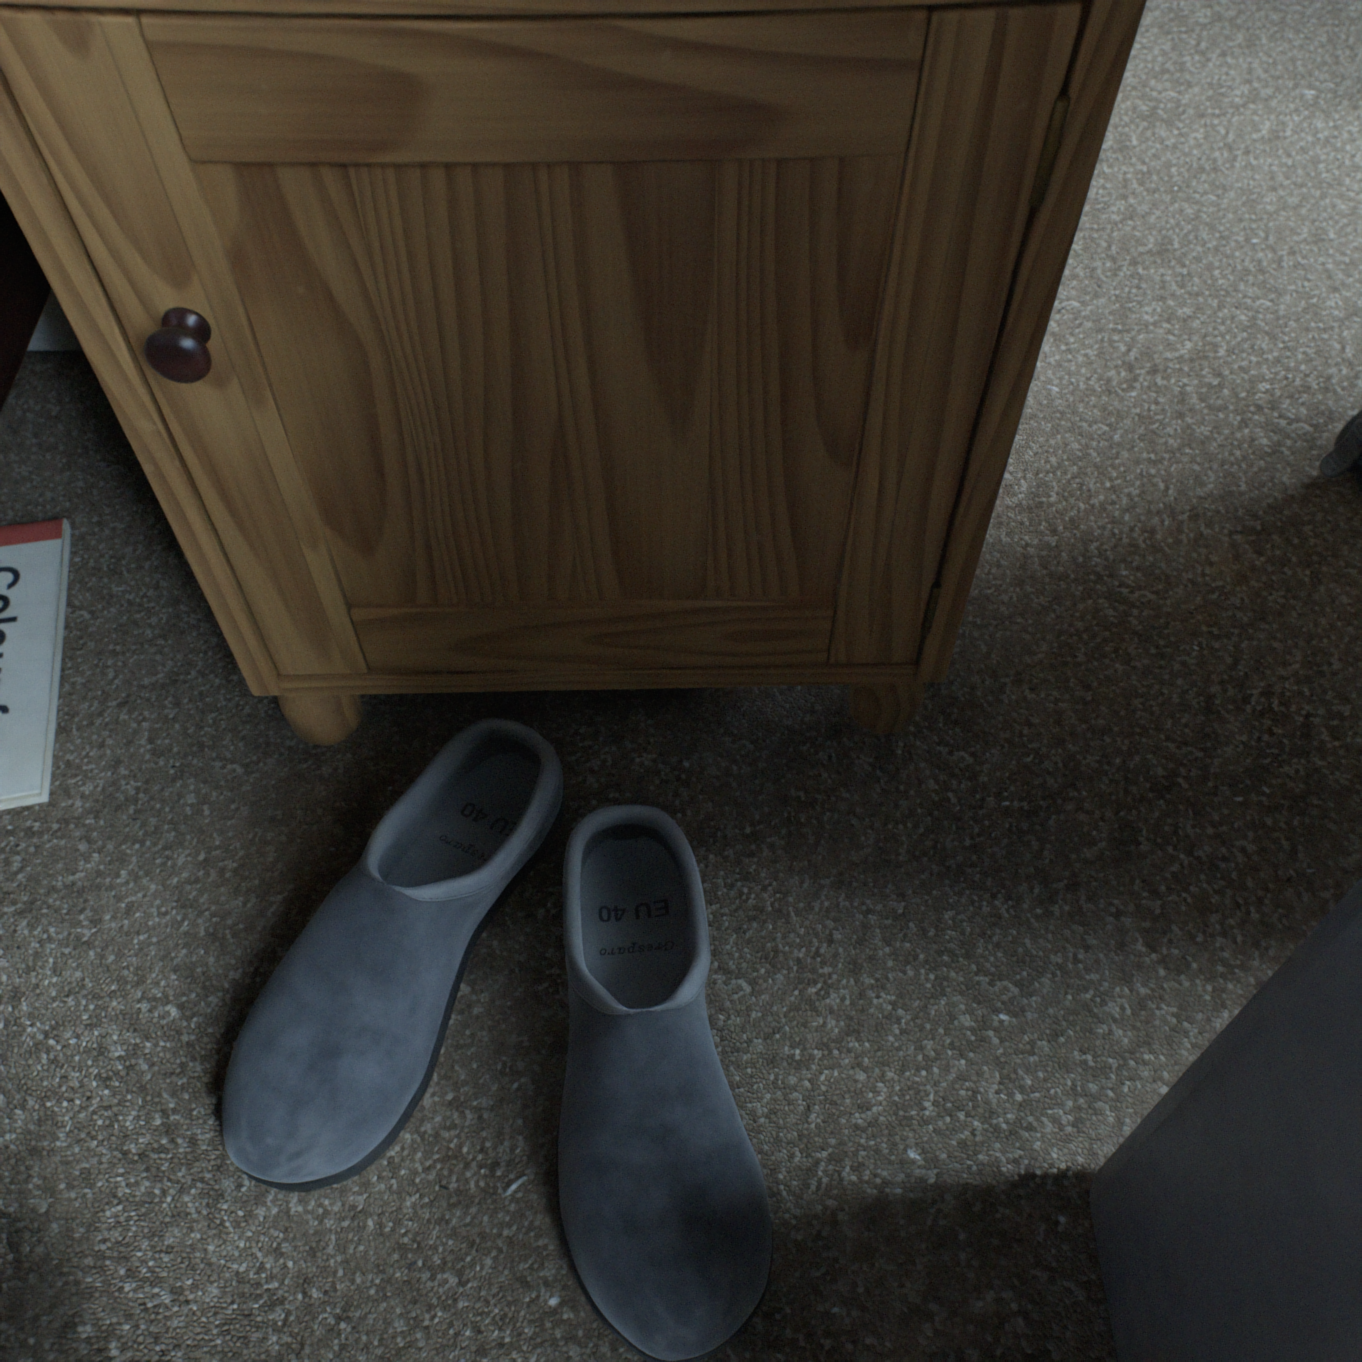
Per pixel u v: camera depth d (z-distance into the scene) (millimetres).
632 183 487
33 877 752
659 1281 575
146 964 719
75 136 467
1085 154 477
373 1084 633
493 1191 644
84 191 484
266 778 790
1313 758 791
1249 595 868
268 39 439
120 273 511
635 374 560
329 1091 626
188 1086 678
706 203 495
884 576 663
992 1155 652
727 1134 608
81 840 766
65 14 436
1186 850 753
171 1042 692
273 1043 638
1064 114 461
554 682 734
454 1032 692
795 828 764
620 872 734
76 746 806
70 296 520
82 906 741
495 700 823
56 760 800
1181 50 1271
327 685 732
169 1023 699
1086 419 973
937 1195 641
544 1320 610
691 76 449
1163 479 934
